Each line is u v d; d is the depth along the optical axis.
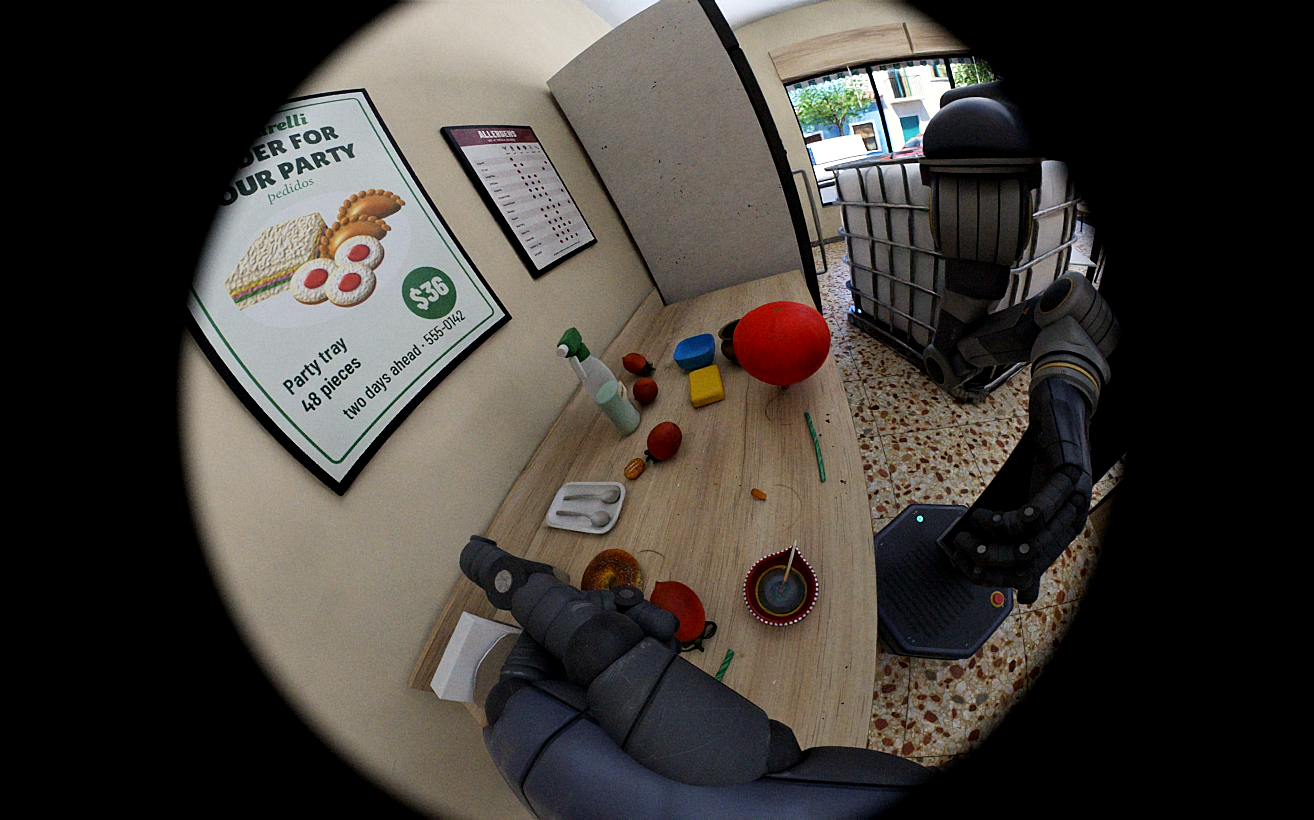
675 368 0.695
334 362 0.241
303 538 0.178
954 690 0.317
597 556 0.356
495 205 0.483
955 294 0.215
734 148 0.655
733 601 0.263
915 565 0.552
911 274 1.018
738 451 0.422
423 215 0.347
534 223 0.582
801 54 1.556
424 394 0.361
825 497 0.301
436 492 0.367
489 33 0.372
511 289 0.539
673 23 0.390
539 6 0.519
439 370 0.386
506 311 0.512
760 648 0.212
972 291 0.188
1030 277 0.497
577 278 0.729
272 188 0.118
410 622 0.269
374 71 0.179
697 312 0.903
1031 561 0.059
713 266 0.978
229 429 0.115
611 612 0.060
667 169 0.762
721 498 0.375
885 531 0.678
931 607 0.445
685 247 0.956
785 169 0.654
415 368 0.350
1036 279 0.514
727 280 1.001
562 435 0.576
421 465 0.353
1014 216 0.095
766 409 0.458
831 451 0.342
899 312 1.230
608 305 0.843
